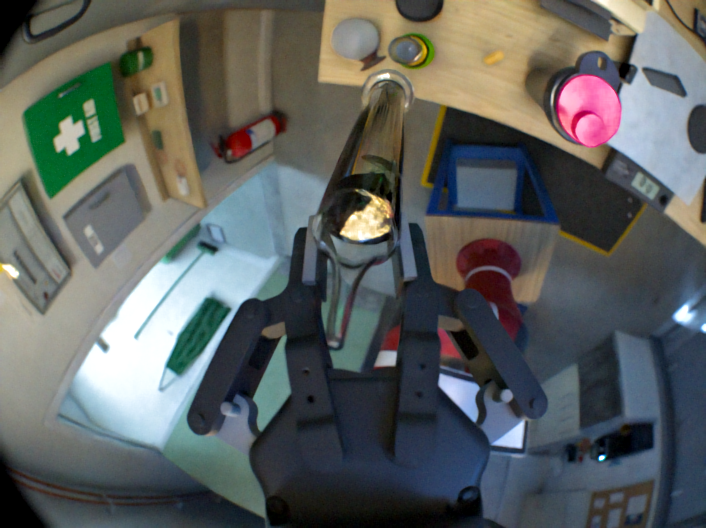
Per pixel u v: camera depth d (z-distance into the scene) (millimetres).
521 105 372
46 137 238
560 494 1511
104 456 557
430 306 97
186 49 661
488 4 264
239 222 2302
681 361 1174
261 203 2038
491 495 2064
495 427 78
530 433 2324
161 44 438
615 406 1313
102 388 1274
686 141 213
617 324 1716
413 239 120
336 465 60
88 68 304
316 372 78
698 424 626
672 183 280
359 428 74
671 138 233
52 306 422
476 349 107
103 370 1384
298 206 1942
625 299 1522
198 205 910
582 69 160
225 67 922
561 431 1887
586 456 1741
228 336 88
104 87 366
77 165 391
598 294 1599
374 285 2316
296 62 1177
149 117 654
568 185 1199
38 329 343
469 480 63
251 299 96
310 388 75
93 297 633
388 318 2616
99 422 1057
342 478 64
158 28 394
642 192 336
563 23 235
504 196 1147
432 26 323
